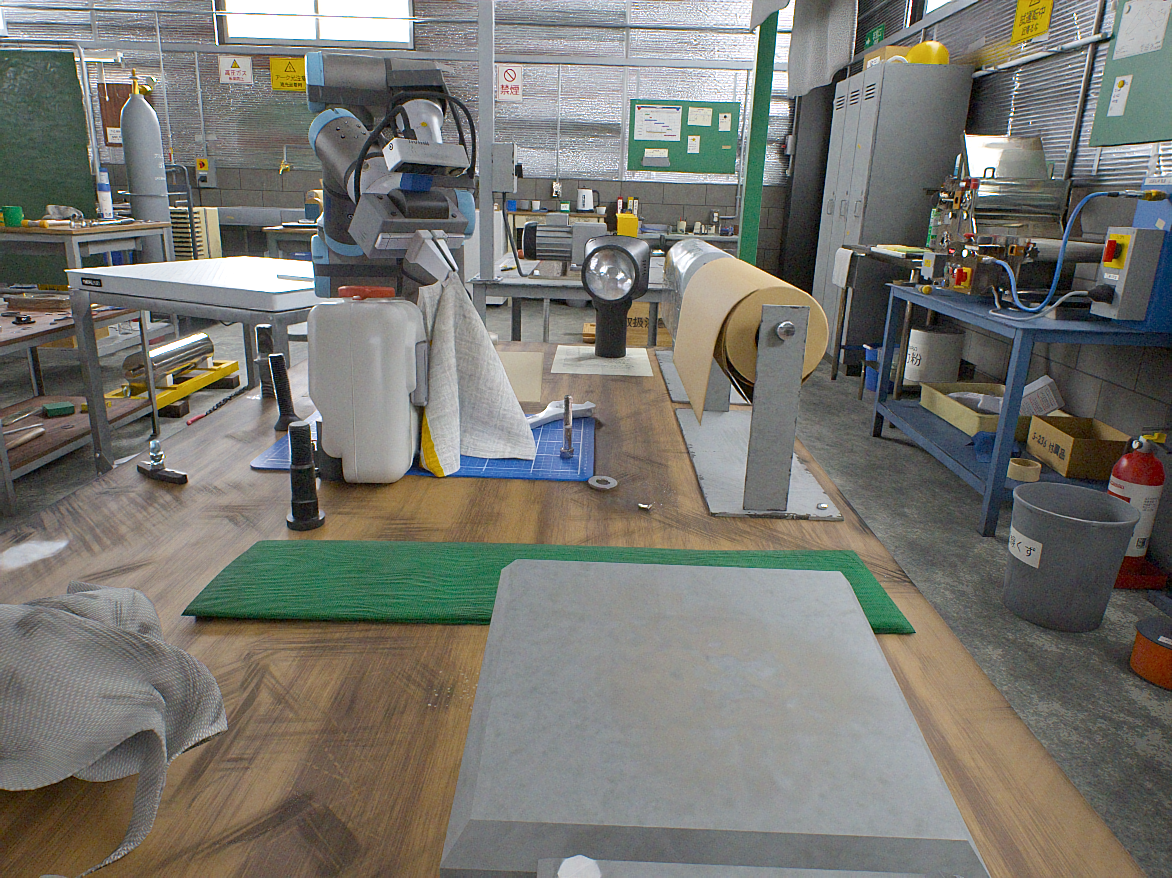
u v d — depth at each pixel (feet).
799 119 23.855
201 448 2.893
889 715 0.676
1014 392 8.495
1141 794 5.112
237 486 2.548
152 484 2.541
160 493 2.471
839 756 0.633
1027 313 9.301
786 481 2.428
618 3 23.879
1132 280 8.154
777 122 24.757
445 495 2.532
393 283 3.775
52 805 1.241
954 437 10.682
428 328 2.723
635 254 4.477
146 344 11.116
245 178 25.579
